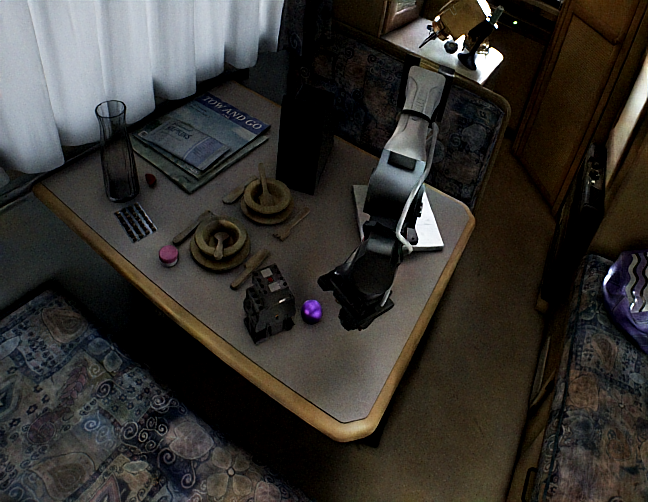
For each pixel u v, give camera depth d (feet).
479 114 5.144
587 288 5.025
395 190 2.014
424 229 3.687
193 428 2.808
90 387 2.731
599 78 7.489
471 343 5.849
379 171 2.027
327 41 5.461
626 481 3.227
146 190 3.173
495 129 5.122
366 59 5.427
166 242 2.885
